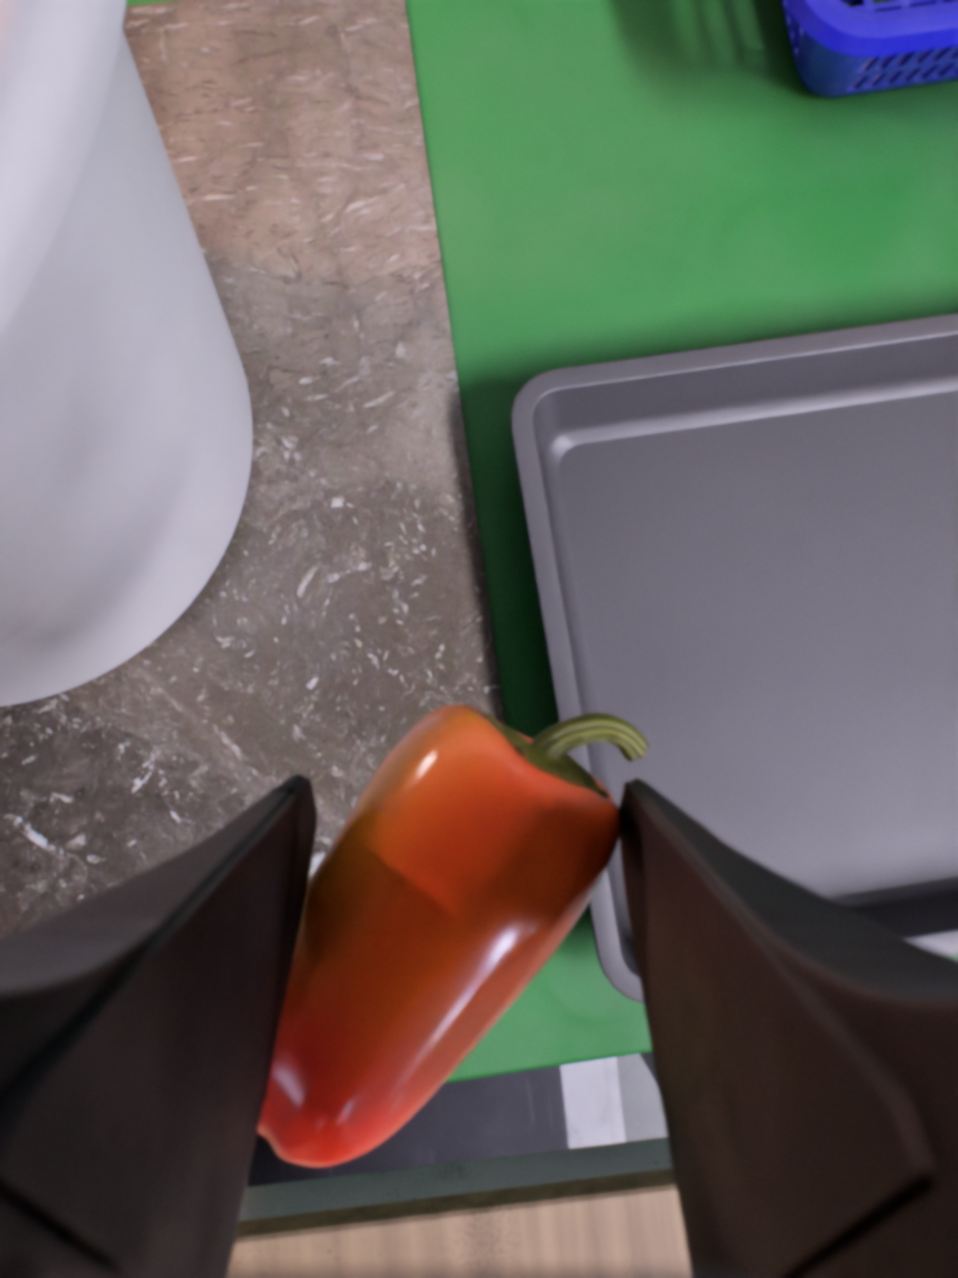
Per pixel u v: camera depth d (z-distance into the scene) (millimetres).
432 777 134
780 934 86
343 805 397
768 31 448
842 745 404
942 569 415
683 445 419
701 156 439
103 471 243
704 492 416
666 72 444
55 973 70
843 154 441
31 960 74
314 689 403
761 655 408
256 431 416
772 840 398
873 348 390
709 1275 105
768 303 431
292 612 407
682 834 117
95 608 303
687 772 401
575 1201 354
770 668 407
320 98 437
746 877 102
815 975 75
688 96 443
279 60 439
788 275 433
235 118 434
